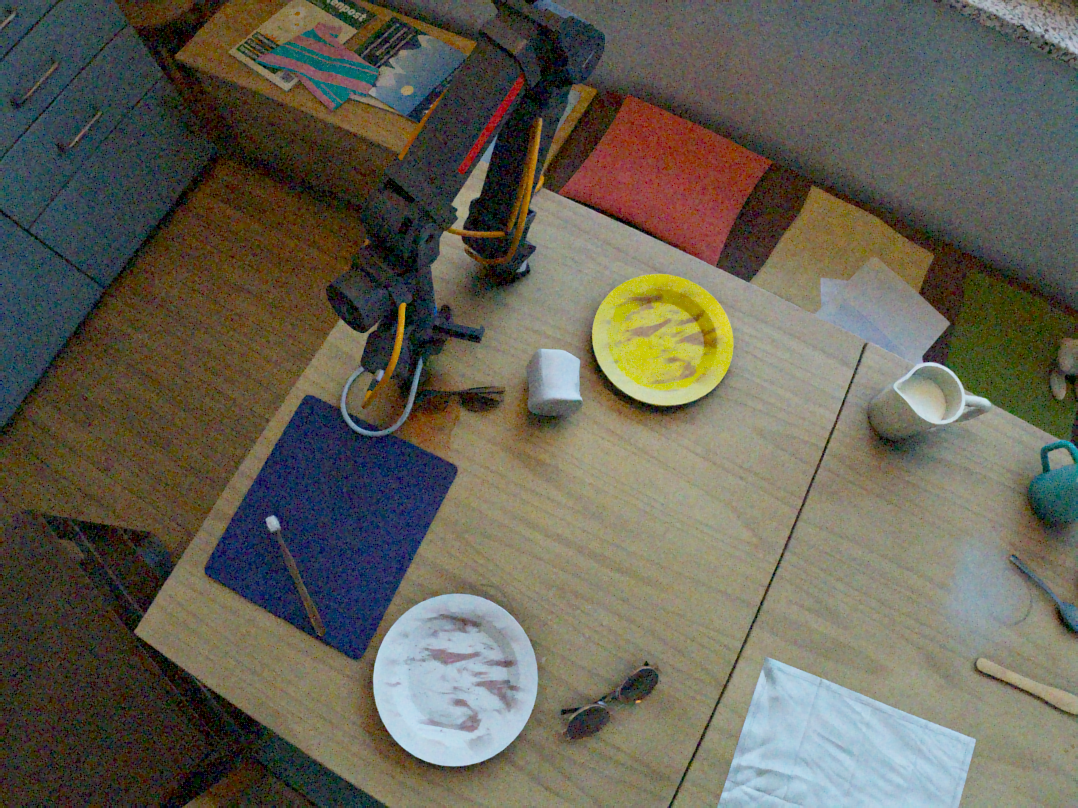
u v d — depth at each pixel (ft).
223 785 2.873
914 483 2.679
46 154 4.360
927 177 3.869
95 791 3.151
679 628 2.506
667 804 2.301
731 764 2.339
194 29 6.548
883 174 4.042
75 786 3.156
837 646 2.473
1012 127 3.252
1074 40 2.655
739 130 4.371
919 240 4.167
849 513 2.642
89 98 4.461
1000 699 2.389
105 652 3.388
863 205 4.254
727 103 4.212
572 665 2.466
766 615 2.517
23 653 3.377
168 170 5.511
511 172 2.356
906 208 4.185
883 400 2.635
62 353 5.544
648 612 2.527
